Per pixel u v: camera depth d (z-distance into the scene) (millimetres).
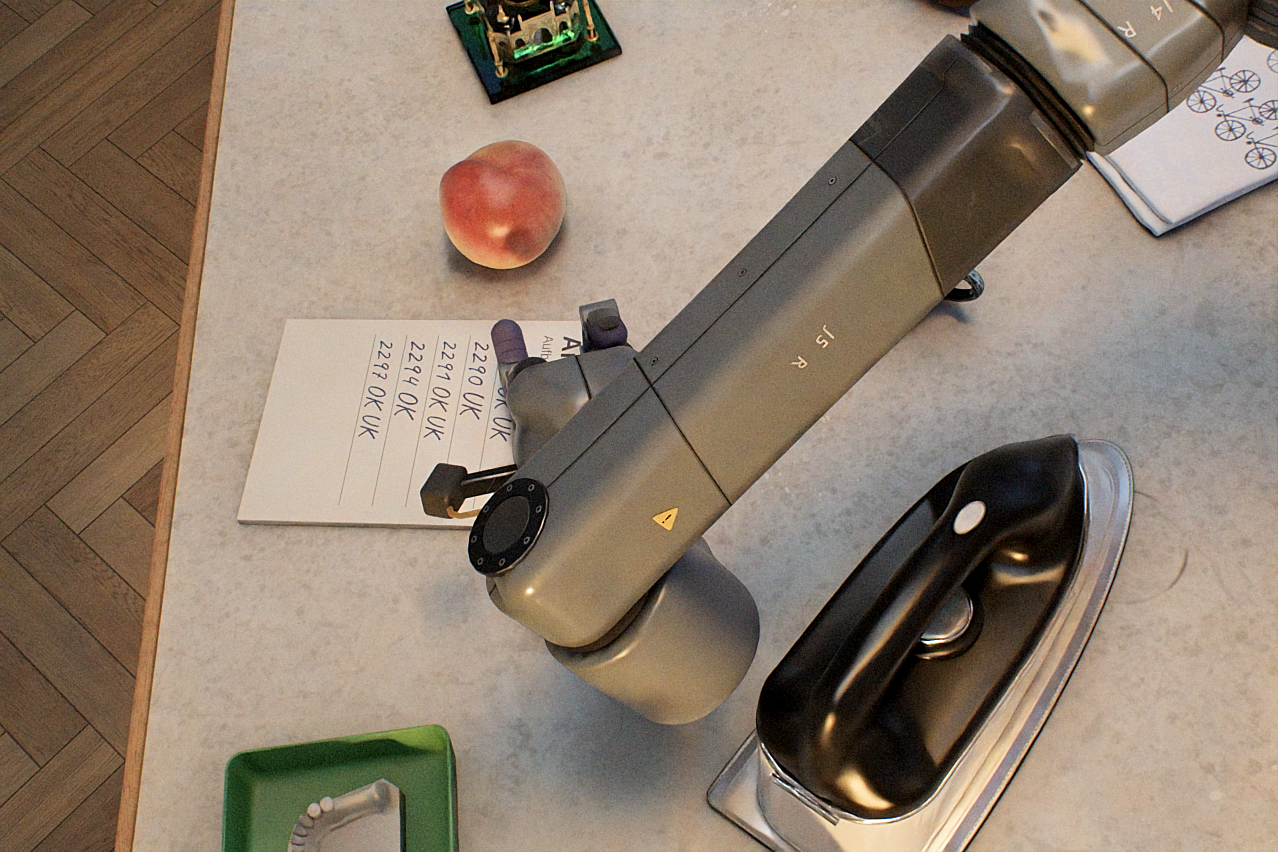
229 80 1249
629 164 1158
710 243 1114
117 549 2076
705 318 738
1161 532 967
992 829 892
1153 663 928
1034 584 857
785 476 1017
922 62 726
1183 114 1100
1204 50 677
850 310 713
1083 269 1066
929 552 807
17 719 1974
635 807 924
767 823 901
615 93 1193
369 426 1068
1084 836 884
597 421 751
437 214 1157
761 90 1177
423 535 1029
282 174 1195
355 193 1177
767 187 1132
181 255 2305
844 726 784
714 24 1215
